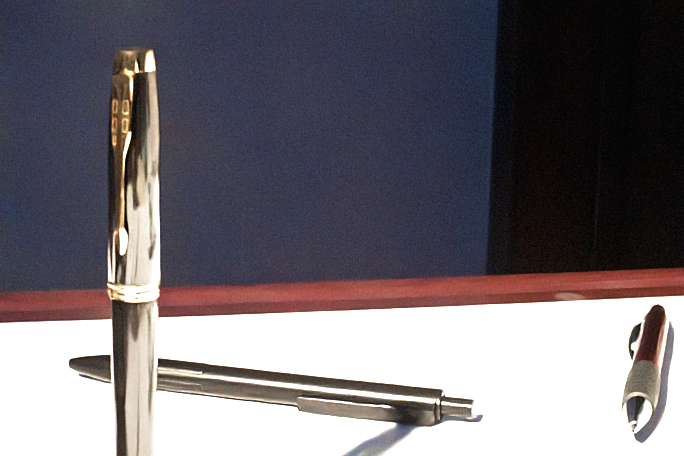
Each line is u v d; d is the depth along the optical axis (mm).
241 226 1981
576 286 745
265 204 1981
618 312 692
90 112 1909
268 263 1998
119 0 1887
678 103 1788
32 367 601
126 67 393
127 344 408
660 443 544
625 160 1936
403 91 1989
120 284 404
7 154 1897
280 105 1958
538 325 672
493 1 1989
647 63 1865
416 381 600
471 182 2034
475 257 2058
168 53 1914
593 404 580
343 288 725
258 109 1953
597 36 1903
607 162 1928
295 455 527
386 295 725
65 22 1879
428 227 2035
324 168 1988
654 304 671
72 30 1883
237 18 1923
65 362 608
